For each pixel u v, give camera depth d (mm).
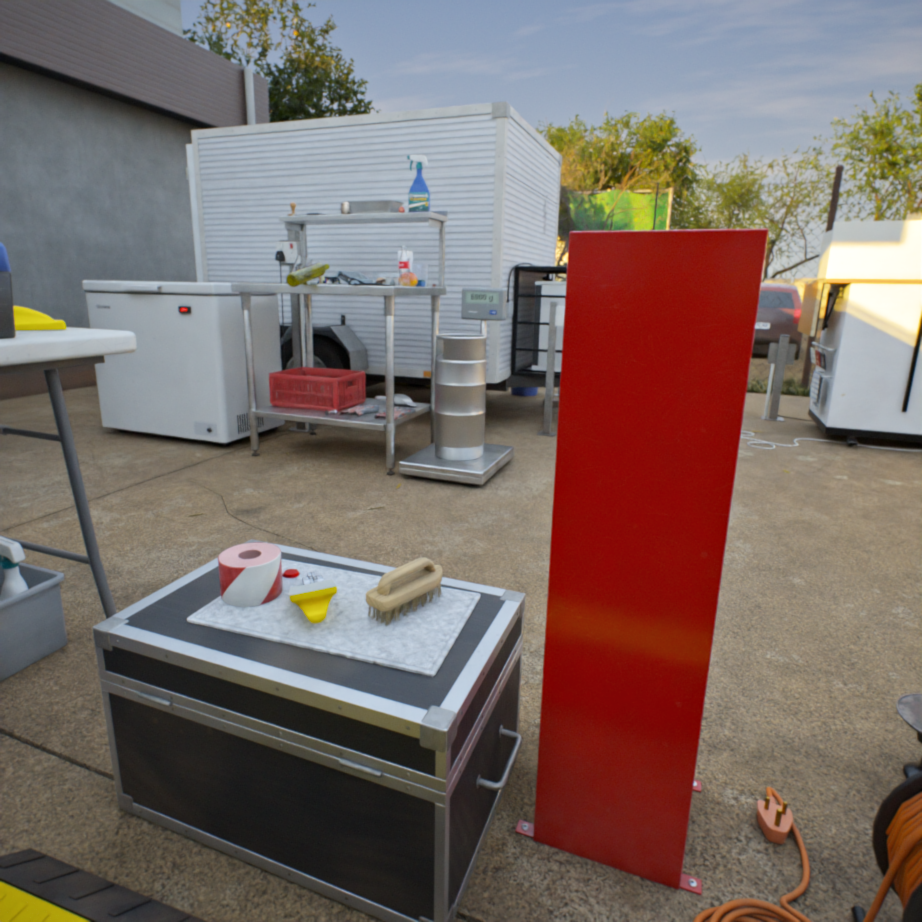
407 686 800
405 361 3707
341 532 2153
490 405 4533
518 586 1788
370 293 2614
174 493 2516
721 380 717
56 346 1201
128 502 2403
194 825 938
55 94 4518
